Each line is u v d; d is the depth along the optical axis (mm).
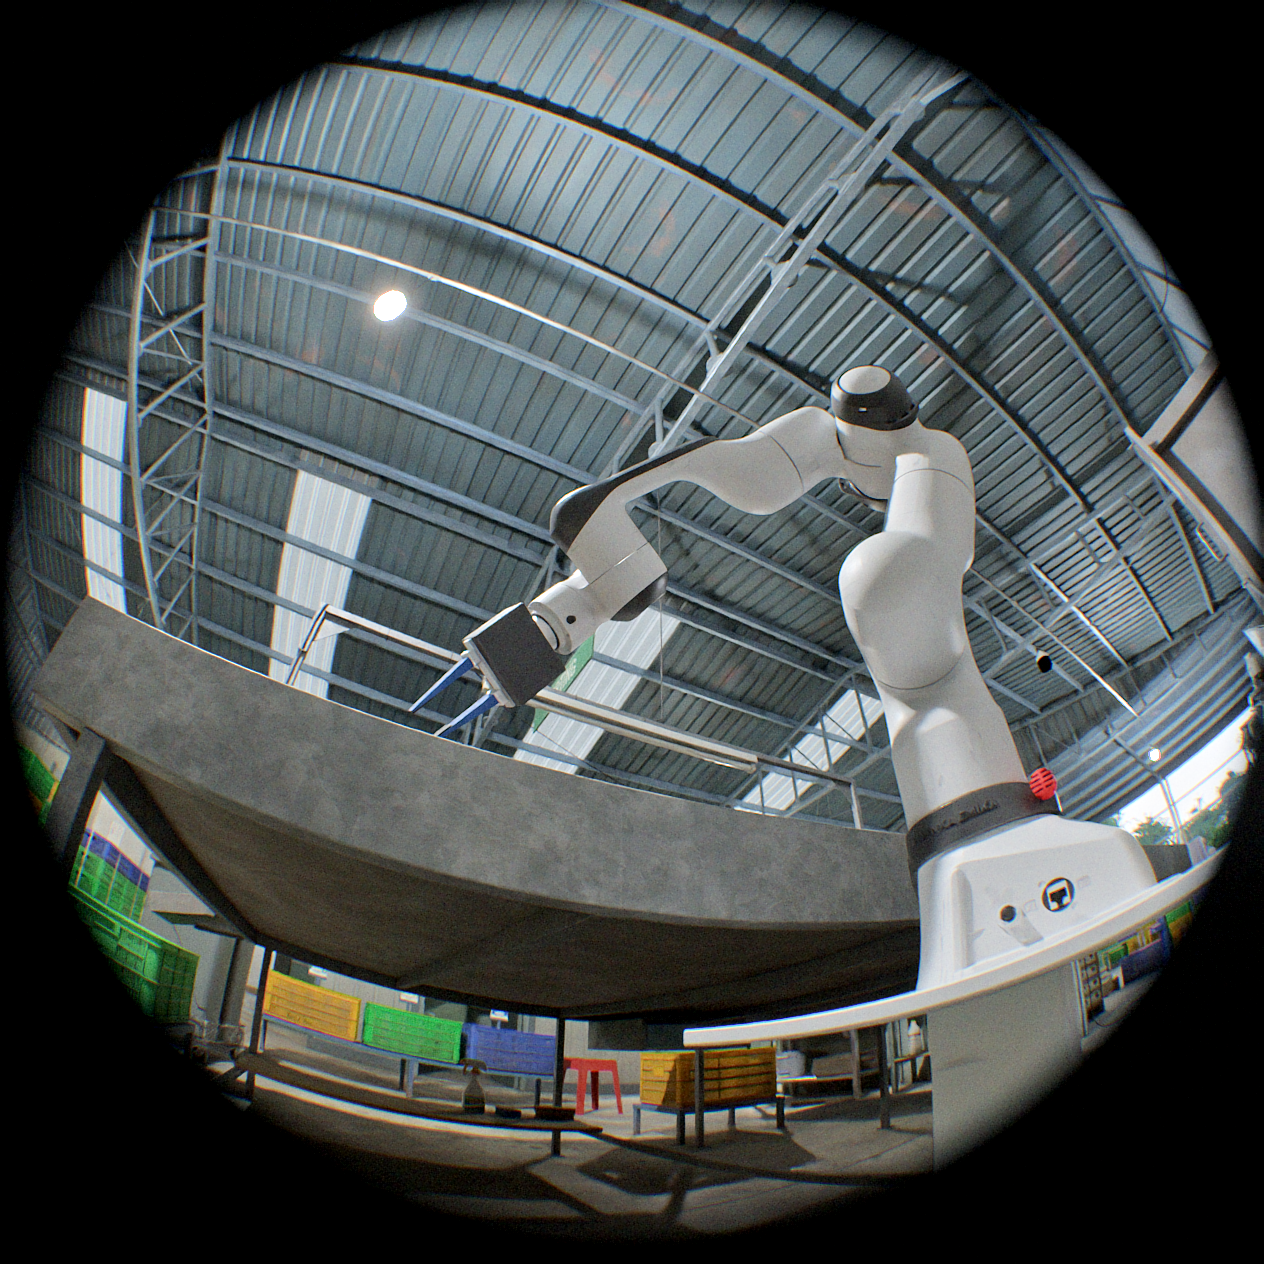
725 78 2305
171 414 4694
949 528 511
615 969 991
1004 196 2525
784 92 2324
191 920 1175
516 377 4590
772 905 504
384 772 431
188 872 719
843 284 3506
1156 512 3735
